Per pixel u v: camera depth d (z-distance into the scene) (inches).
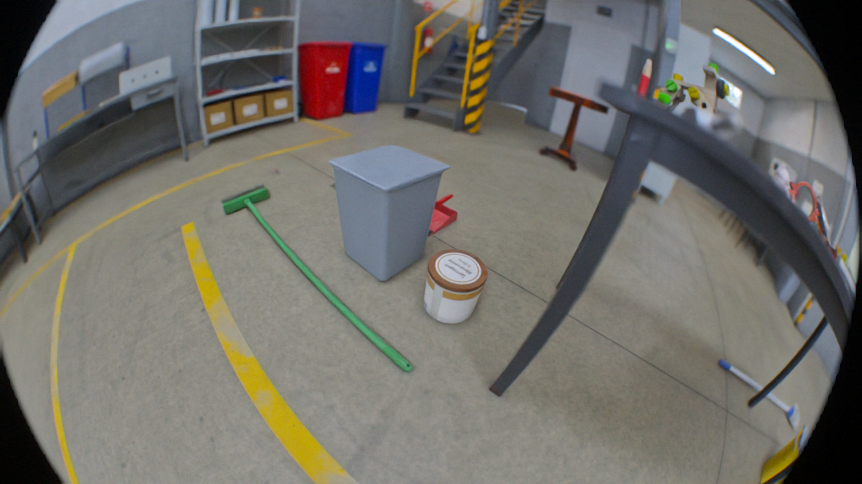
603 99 9.11
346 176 32.26
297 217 49.01
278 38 92.63
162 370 20.01
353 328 31.50
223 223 44.79
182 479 11.09
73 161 37.99
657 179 79.98
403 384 26.39
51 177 28.00
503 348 31.16
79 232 32.29
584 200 71.76
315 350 28.18
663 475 13.88
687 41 45.92
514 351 30.85
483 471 18.90
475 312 35.61
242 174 62.68
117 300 24.43
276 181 60.44
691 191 127.71
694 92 13.03
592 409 23.82
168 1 41.34
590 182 86.60
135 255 33.05
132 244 35.02
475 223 53.75
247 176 61.84
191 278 32.65
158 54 53.43
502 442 21.44
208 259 36.59
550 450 20.29
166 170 63.78
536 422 23.16
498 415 23.99
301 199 54.50
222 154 74.82
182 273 32.96
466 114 110.93
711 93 11.80
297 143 84.59
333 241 44.49
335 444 19.93
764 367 19.93
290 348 27.73
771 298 39.86
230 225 44.57
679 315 36.15
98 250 30.58
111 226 37.58
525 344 20.47
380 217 31.21
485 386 26.85
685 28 43.36
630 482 14.88
